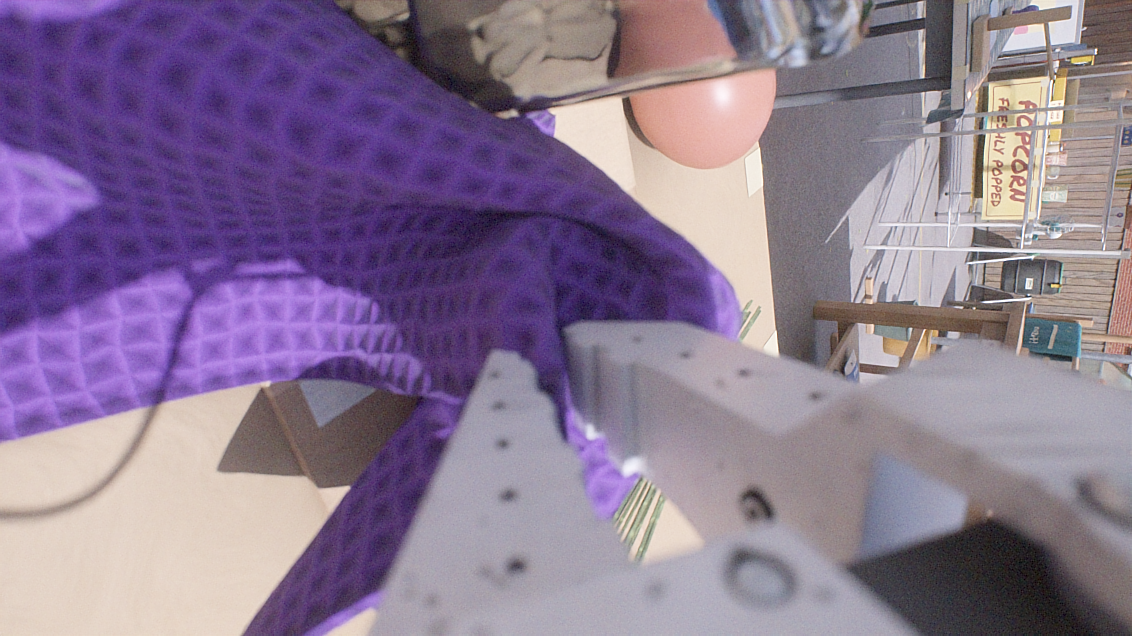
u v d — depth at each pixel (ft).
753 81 0.769
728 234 1.201
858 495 0.175
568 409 0.389
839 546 0.187
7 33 0.304
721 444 0.236
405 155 0.332
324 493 0.557
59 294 0.395
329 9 0.382
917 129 14.390
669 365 0.272
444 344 0.366
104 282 0.411
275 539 0.538
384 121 0.332
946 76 3.911
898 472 0.176
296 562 0.389
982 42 3.773
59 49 0.307
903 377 0.173
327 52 0.341
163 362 0.446
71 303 0.400
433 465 0.360
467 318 0.346
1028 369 0.171
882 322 8.894
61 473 0.412
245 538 0.517
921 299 17.150
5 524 0.391
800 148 8.285
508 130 0.379
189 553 0.483
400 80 0.364
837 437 0.177
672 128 0.805
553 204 0.343
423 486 0.353
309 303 0.478
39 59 0.308
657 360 0.279
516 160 0.349
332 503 0.564
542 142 0.401
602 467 0.401
